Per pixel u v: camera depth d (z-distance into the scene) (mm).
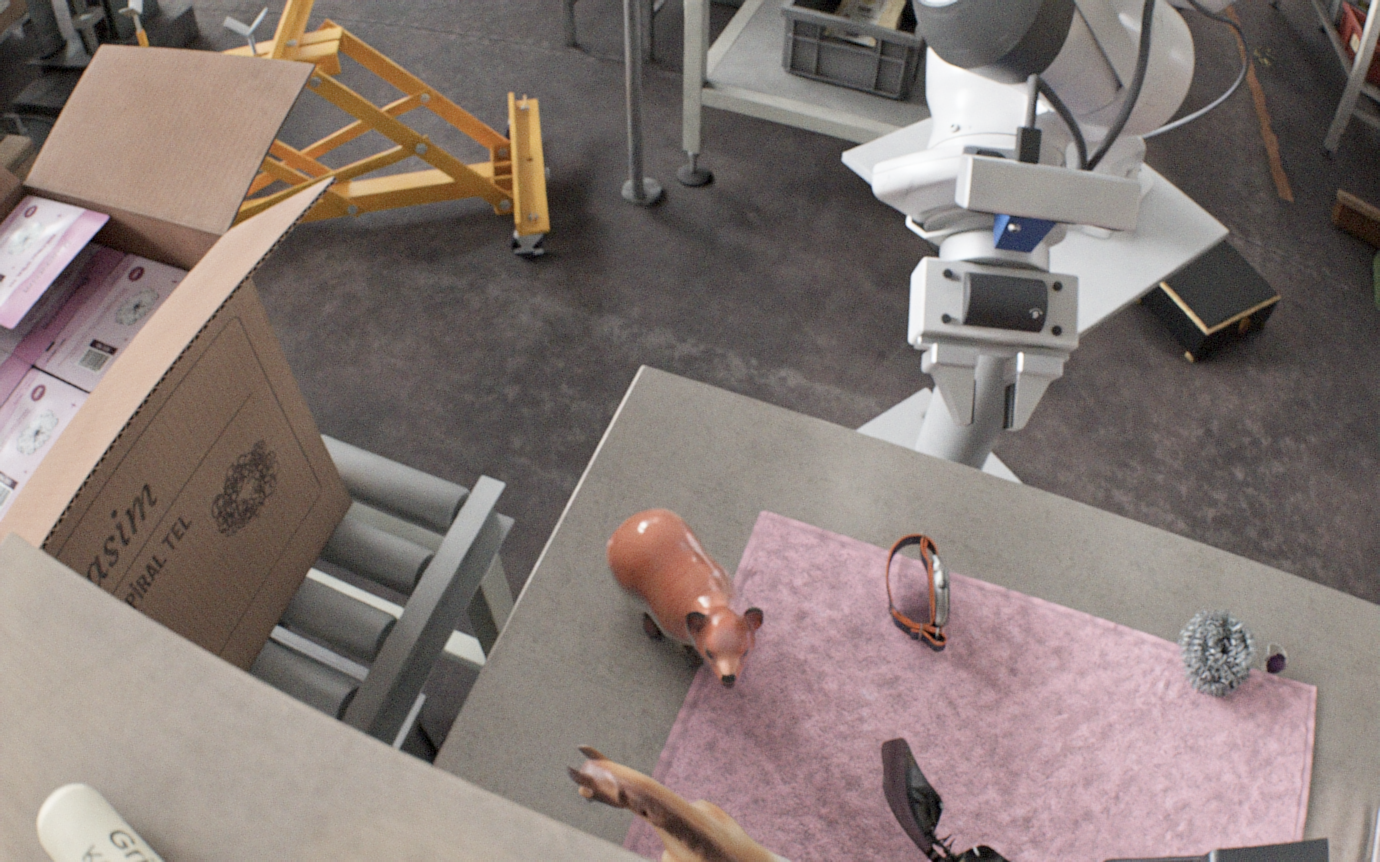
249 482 734
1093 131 505
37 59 2482
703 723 578
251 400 706
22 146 2021
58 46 2476
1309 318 1961
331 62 1698
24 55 2811
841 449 706
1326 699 575
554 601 631
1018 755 562
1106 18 408
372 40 2583
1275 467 1701
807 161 2214
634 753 570
